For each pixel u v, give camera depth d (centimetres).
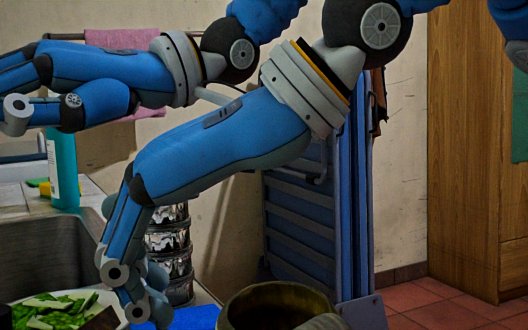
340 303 208.7
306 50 50.0
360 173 207.8
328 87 48.9
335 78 49.6
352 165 208.4
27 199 142.8
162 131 242.5
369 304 214.5
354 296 216.2
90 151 230.3
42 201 139.6
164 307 55.2
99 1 225.5
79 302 67.3
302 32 266.9
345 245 208.4
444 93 291.6
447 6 283.9
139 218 50.7
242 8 74.0
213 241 258.6
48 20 218.1
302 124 49.6
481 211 276.9
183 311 64.9
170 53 69.8
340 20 48.9
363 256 212.5
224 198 258.6
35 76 60.2
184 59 70.0
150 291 58.2
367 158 208.7
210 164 49.7
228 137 49.8
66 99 60.2
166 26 238.4
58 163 128.3
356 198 208.9
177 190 49.7
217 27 74.2
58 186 129.3
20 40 214.6
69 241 125.3
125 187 53.8
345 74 49.2
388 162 297.6
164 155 50.4
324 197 212.0
